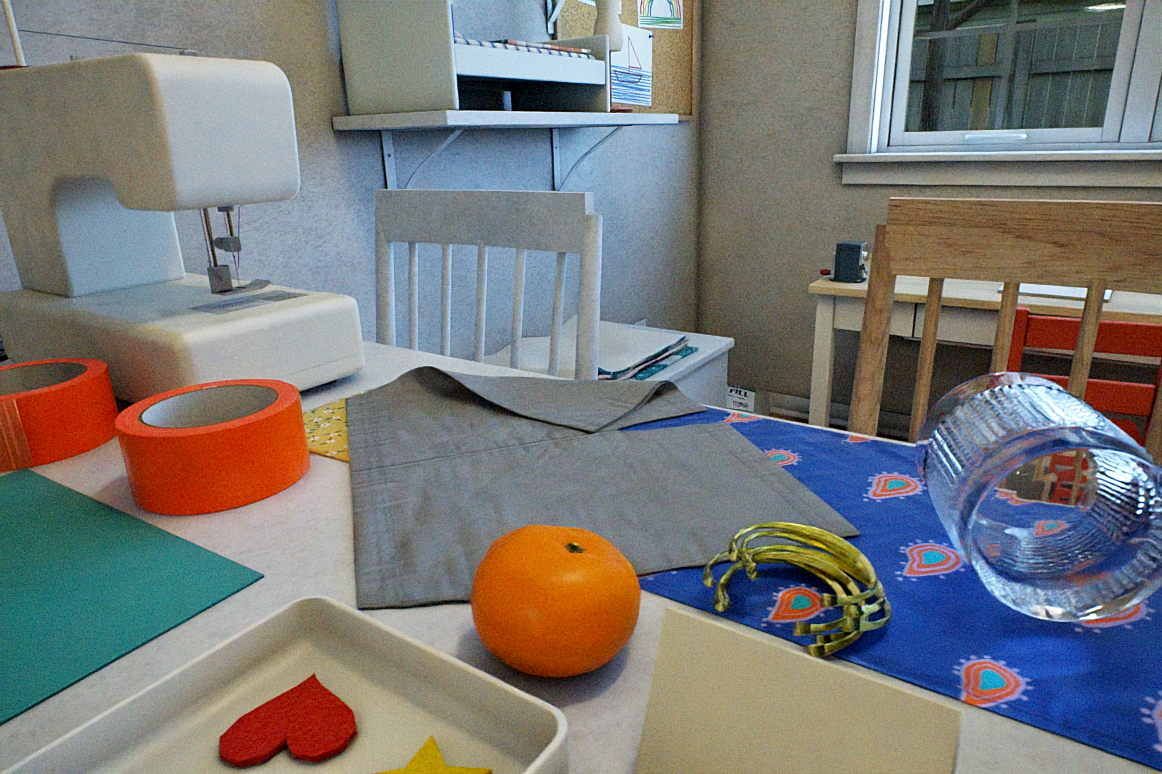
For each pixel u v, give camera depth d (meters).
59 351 0.647
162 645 0.320
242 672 0.289
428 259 1.539
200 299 0.649
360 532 0.403
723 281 2.580
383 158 1.403
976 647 0.303
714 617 0.328
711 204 2.526
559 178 1.861
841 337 2.401
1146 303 1.540
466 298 1.652
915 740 0.203
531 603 0.275
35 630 0.329
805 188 2.334
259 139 0.571
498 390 0.594
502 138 1.670
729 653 0.232
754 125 2.369
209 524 0.422
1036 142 2.026
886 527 0.395
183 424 0.492
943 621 0.319
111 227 0.689
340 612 0.302
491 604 0.282
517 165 1.727
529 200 0.973
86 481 0.481
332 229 1.333
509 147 1.695
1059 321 1.383
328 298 0.638
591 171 1.981
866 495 0.431
